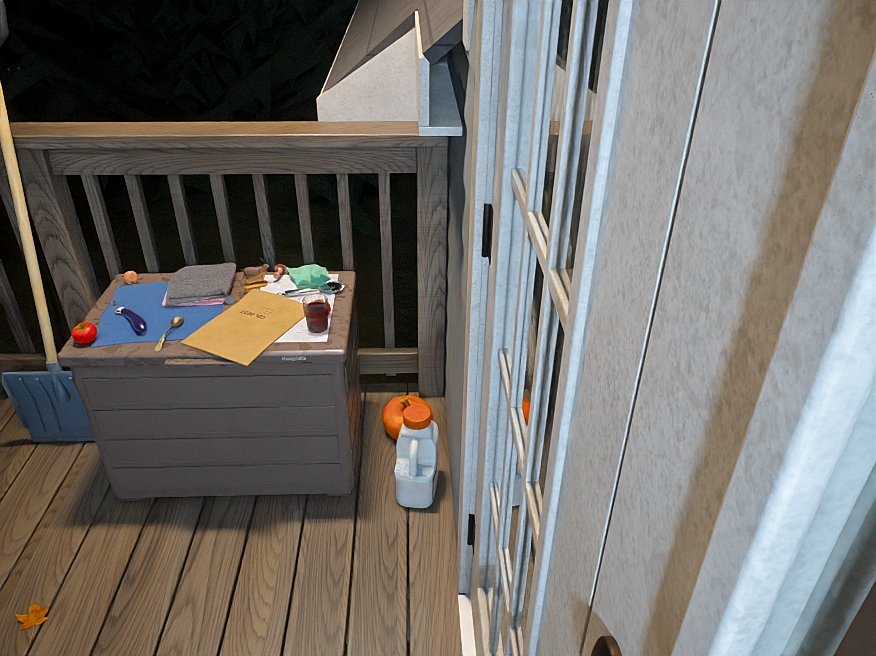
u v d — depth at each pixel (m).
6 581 1.776
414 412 1.907
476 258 1.231
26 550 1.857
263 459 1.920
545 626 0.736
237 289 1.981
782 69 0.255
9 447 2.197
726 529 0.291
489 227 1.189
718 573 0.299
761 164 0.271
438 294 2.197
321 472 1.956
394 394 2.440
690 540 0.346
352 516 1.966
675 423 0.364
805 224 0.242
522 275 0.887
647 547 0.410
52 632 1.654
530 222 0.817
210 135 1.874
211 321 1.822
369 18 2.644
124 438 1.865
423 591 1.758
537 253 0.775
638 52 0.414
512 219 1.012
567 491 0.622
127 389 1.770
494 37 1.024
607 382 0.489
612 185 0.471
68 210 2.044
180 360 1.706
